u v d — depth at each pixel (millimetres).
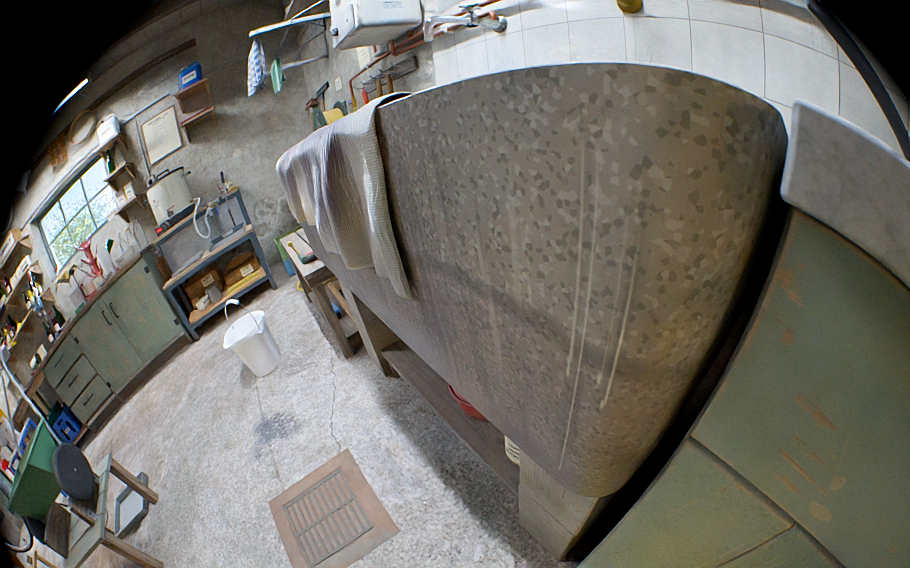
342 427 1055
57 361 690
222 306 1717
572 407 217
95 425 1153
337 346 1374
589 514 423
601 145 91
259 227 2086
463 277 233
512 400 292
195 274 1853
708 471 177
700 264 103
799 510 117
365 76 1011
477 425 852
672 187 85
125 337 1203
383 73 895
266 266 1823
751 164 66
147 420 1183
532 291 180
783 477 124
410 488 883
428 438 998
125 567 561
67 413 881
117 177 796
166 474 925
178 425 1131
